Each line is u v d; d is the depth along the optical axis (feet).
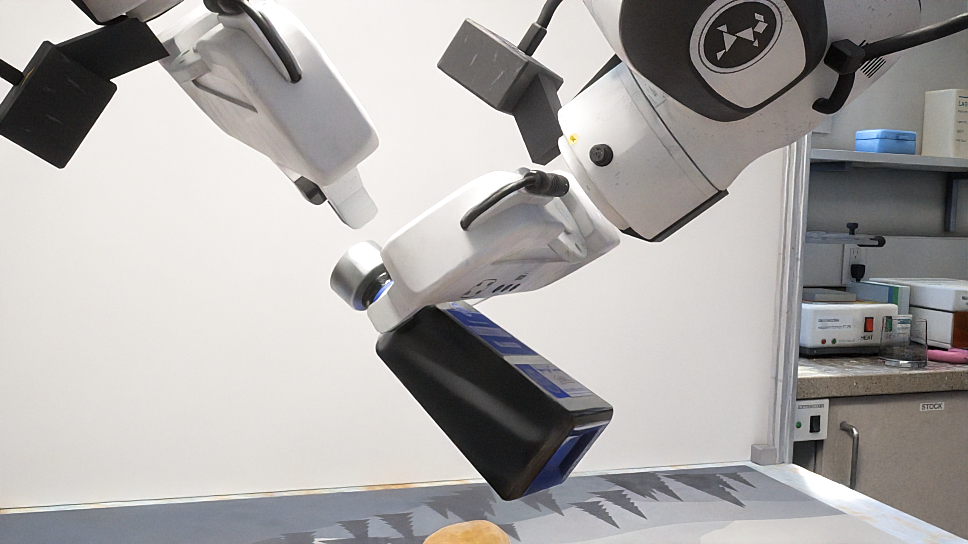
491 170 4.392
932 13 8.183
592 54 4.503
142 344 3.970
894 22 1.467
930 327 6.612
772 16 1.309
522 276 1.839
